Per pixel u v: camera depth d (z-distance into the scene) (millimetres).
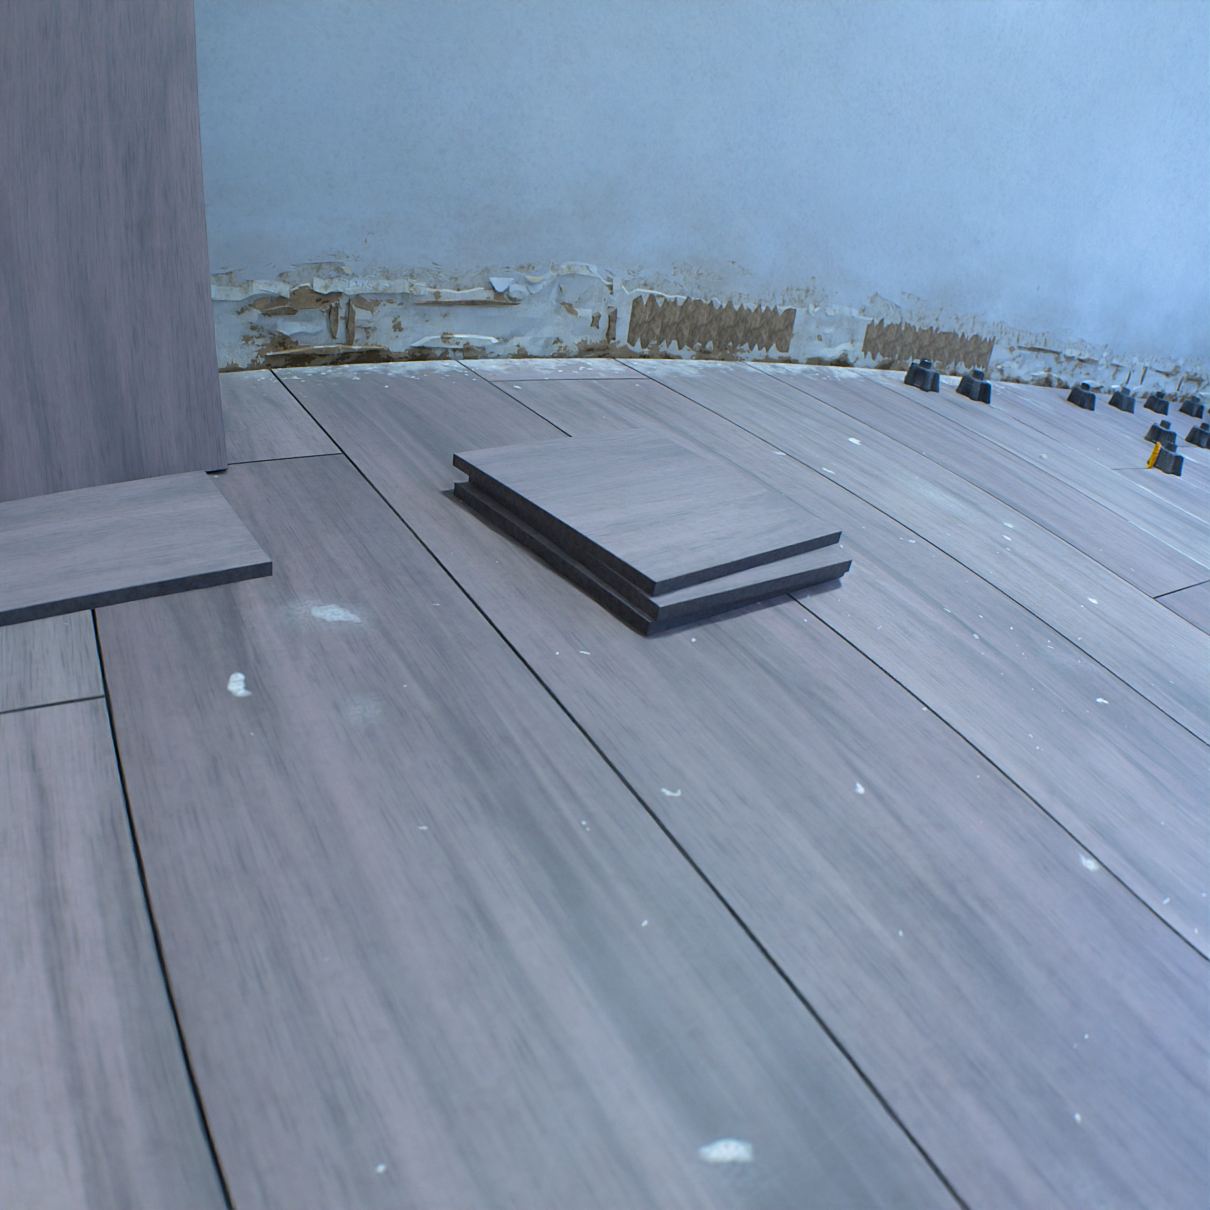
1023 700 451
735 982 289
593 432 761
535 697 425
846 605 529
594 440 662
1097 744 417
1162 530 758
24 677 410
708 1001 282
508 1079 255
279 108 726
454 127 792
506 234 876
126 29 516
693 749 399
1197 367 1579
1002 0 895
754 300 1032
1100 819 363
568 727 407
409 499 609
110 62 518
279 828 341
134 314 575
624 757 391
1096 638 526
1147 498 852
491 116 798
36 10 485
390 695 419
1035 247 1166
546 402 824
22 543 505
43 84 504
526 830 350
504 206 858
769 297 1037
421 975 288
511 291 913
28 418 561
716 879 331
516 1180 226
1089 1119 228
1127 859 338
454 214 845
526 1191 223
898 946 301
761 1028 272
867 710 433
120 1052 252
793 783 381
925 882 330
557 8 750
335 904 312
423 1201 219
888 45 883
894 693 448
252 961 287
